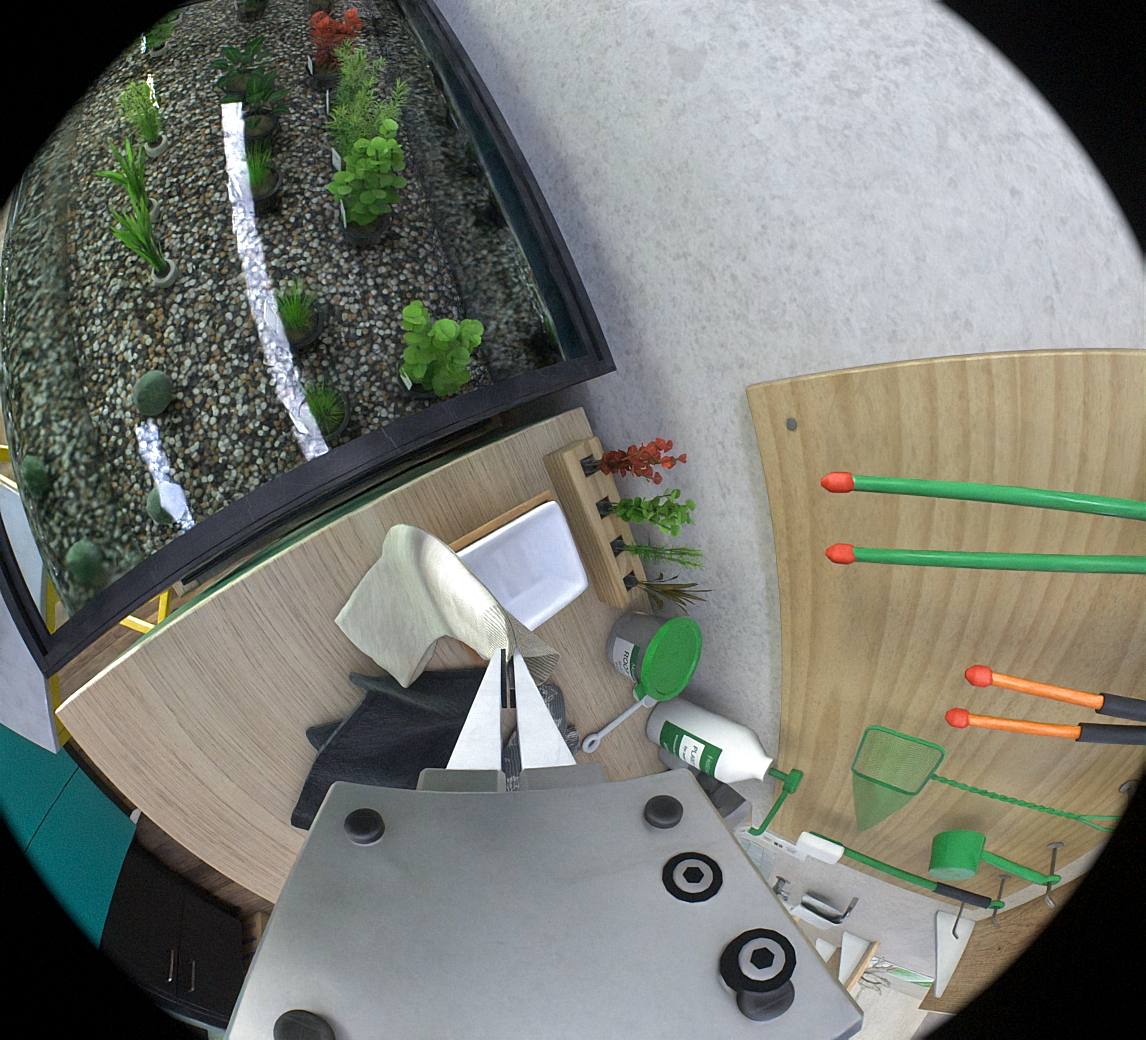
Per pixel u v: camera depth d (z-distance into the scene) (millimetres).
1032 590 91
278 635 198
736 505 289
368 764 213
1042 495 63
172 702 139
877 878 254
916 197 78
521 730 83
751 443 250
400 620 250
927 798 176
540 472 324
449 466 275
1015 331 70
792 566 250
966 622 137
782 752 352
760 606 315
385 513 246
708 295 214
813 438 195
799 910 427
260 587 192
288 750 194
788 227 146
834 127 84
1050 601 79
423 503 264
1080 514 57
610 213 228
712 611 375
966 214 61
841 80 59
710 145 142
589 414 381
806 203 128
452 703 258
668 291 236
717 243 186
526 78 177
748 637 346
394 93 152
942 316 103
